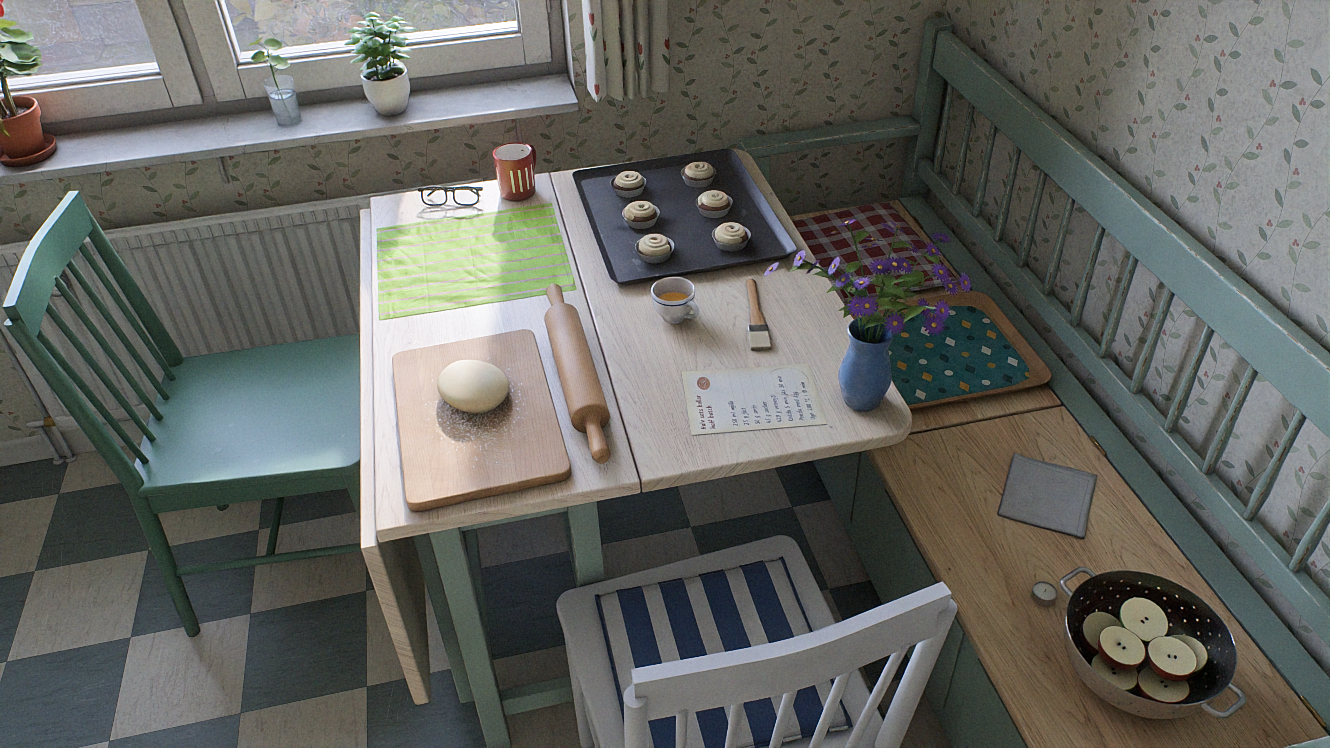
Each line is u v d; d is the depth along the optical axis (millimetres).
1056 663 1543
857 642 1113
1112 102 1841
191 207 2279
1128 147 1819
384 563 1459
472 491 1439
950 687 1780
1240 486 1683
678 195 2079
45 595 2272
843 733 1465
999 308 2196
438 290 1850
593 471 1487
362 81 2187
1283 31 1439
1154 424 1785
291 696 2056
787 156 2550
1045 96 2048
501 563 2303
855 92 2478
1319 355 1407
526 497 1451
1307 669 1522
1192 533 1728
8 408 2499
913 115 2500
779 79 2410
